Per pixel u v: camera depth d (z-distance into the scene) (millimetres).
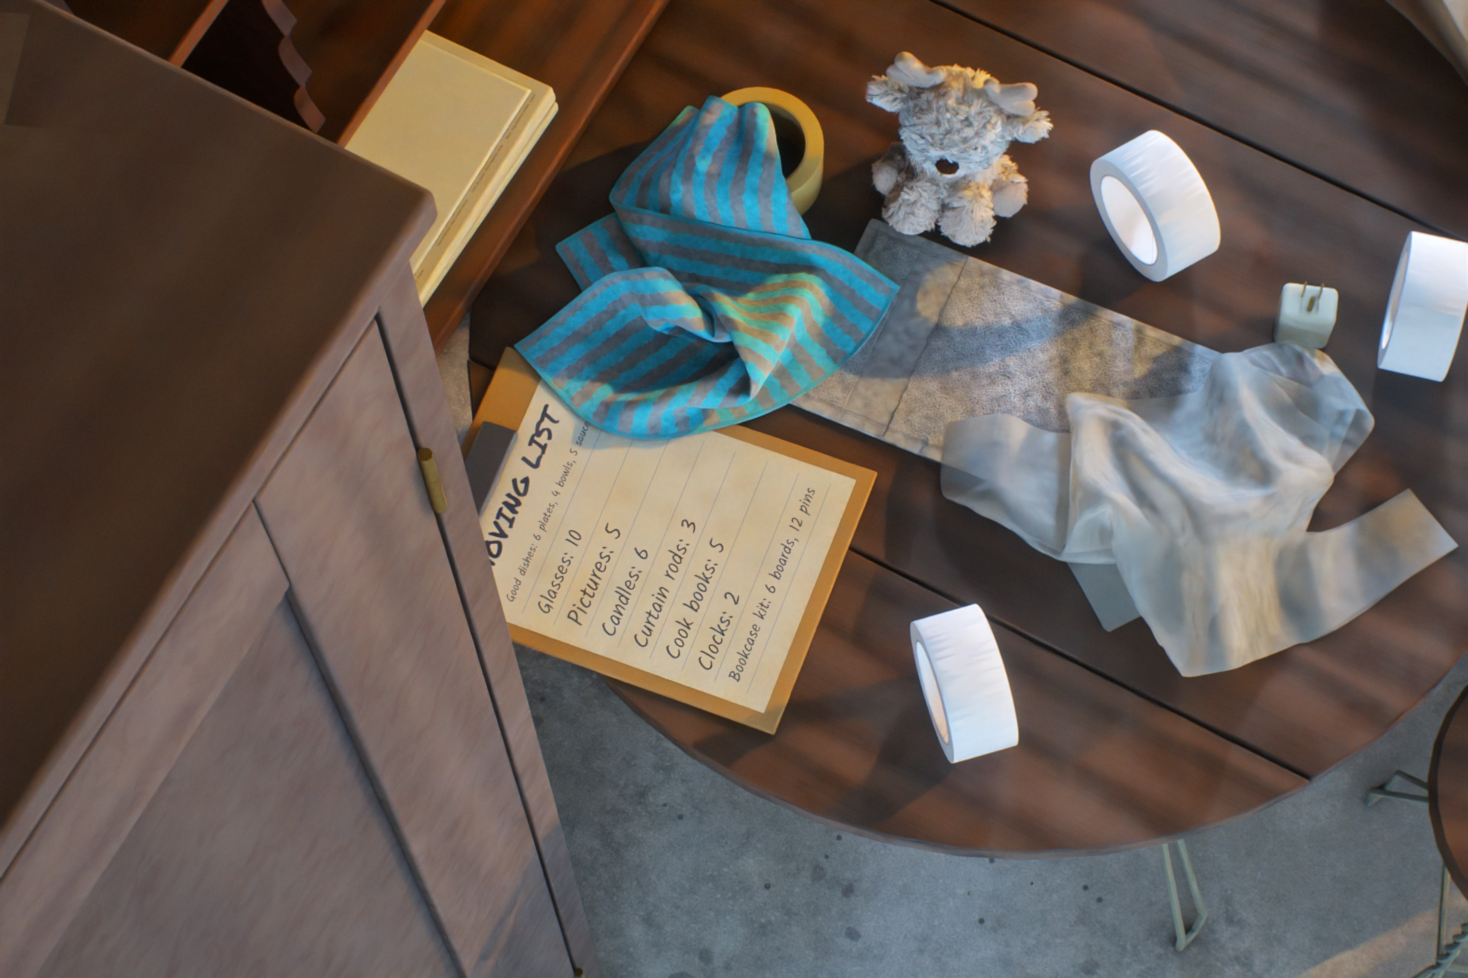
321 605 1490
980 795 2187
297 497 1387
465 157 2334
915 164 2330
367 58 2047
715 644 2233
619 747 2959
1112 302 2339
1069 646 2228
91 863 1361
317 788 1655
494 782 1984
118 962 1484
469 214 2315
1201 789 2183
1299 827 2911
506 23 2422
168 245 1316
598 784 2945
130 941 1486
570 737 2965
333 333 1298
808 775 2197
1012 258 2356
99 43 1357
